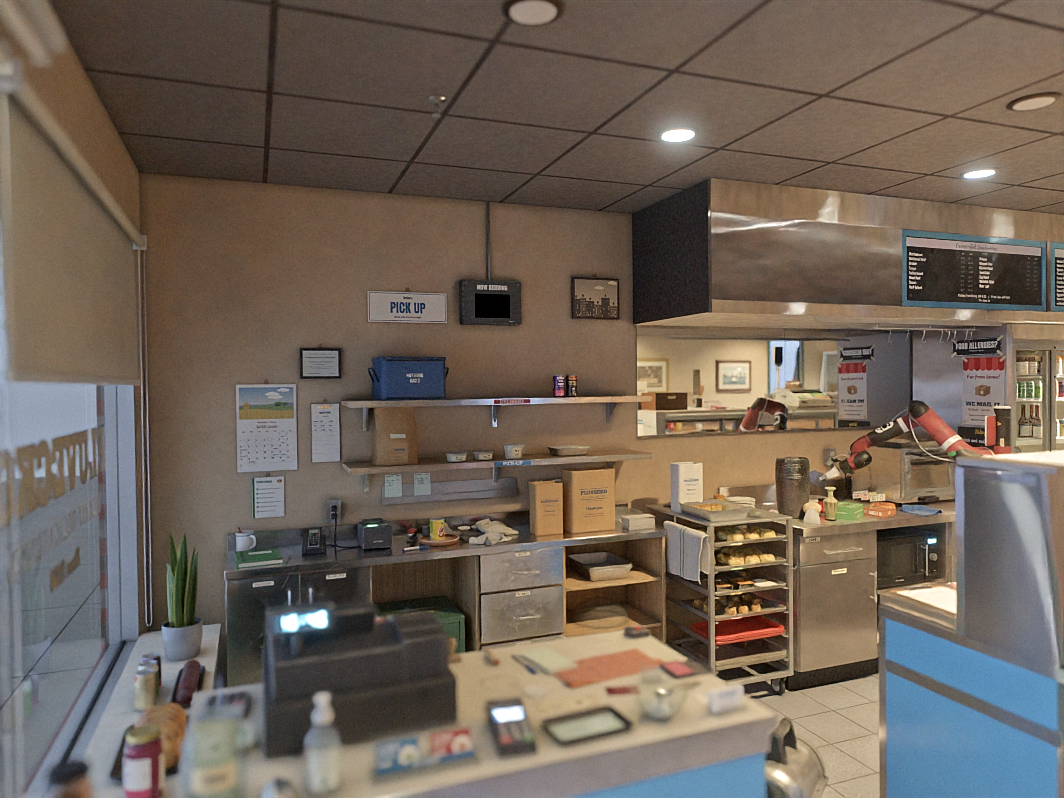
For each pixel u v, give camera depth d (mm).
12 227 1519
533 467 4115
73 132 2142
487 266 3987
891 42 2172
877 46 2196
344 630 1691
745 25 2057
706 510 3750
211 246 3507
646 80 2421
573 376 3956
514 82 2425
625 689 1830
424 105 2615
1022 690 2158
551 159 3259
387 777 1434
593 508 3879
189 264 3474
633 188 3760
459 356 3953
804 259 3785
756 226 3675
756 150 3167
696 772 1640
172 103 2574
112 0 1890
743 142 3059
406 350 3849
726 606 3977
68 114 2087
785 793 2411
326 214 3696
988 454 3960
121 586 3123
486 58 2245
